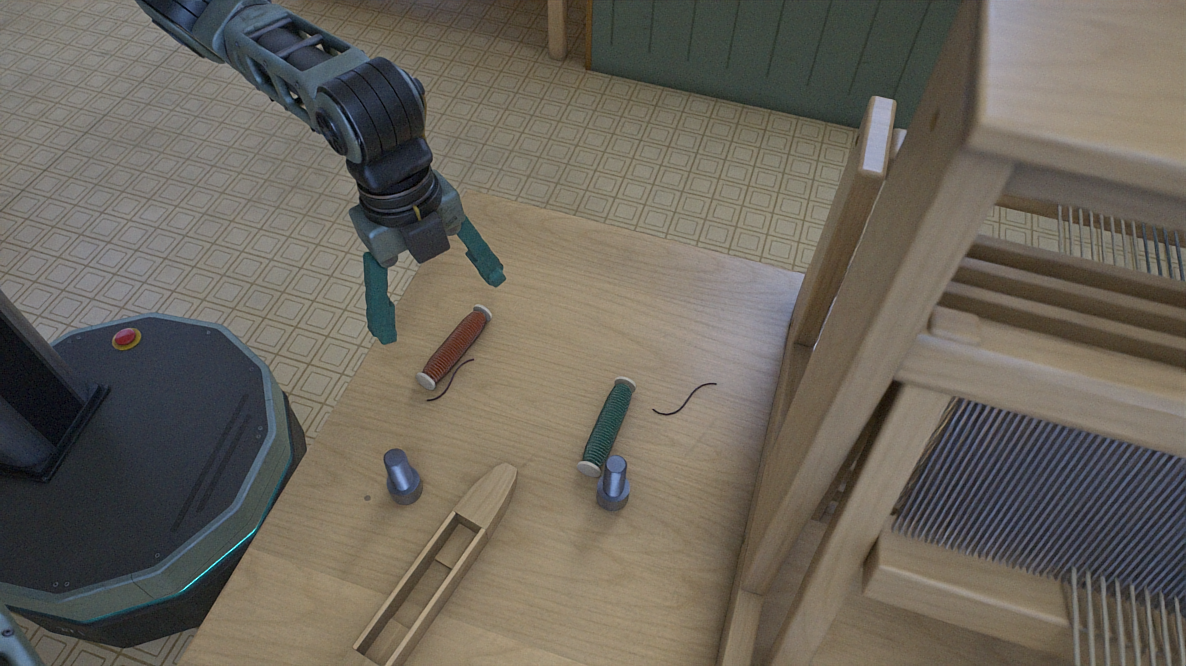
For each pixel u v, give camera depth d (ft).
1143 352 1.299
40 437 4.000
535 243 3.084
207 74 7.479
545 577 2.306
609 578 2.308
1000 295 1.328
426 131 7.063
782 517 1.710
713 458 2.547
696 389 2.696
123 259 6.098
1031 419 1.298
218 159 6.787
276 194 6.552
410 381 2.695
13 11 8.017
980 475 1.387
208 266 6.075
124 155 6.791
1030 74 0.899
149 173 6.667
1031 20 0.964
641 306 2.910
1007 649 2.214
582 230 3.131
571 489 2.472
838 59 6.757
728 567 2.335
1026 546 1.453
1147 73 0.905
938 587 1.445
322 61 2.135
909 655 2.198
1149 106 0.869
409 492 2.382
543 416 2.625
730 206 6.586
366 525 2.387
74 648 4.407
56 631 4.276
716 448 2.569
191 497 4.030
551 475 2.499
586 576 2.310
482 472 2.500
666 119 7.235
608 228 3.141
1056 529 1.410
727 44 6.974
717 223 6.466
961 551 1.503
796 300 2.890
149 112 7.134
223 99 7.265
